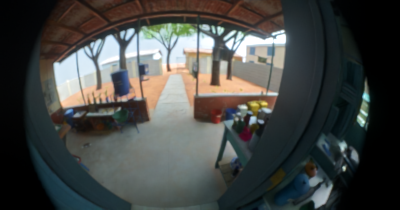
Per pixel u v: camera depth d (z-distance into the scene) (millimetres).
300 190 148
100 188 338
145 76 8941
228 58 1976
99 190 316
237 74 9416
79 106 1574
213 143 1686
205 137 1829
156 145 1585
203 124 2208
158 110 2743
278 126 250
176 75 8784
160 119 2334
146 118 2188
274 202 253
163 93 4105
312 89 121
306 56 122
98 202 233
